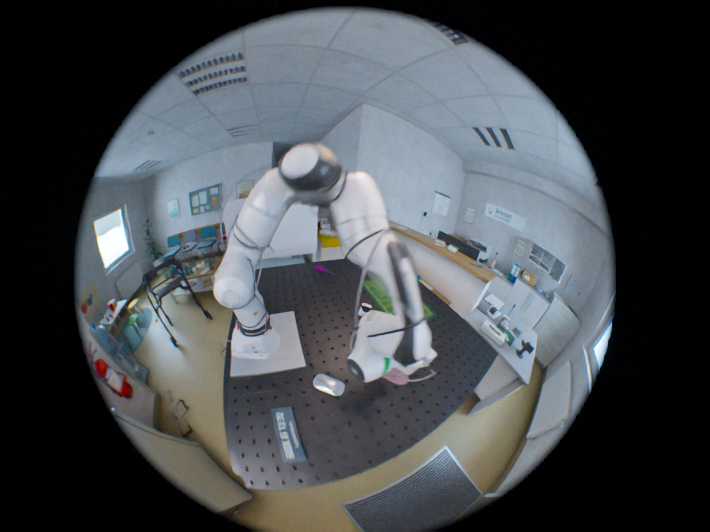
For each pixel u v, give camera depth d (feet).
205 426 1.534
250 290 1.040
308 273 3.459
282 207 1.030
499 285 5.721
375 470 1.511
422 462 1.485
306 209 4.784
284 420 0.986
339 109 4.031
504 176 4.198
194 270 5.084
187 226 7.742
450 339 2.056
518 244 4.958
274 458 0.609
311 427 0.995
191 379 2.533
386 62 0.995
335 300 2.744
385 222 0.911
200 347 3.670
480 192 6.541
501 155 3.182
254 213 0.924
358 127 4.185
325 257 6.805
